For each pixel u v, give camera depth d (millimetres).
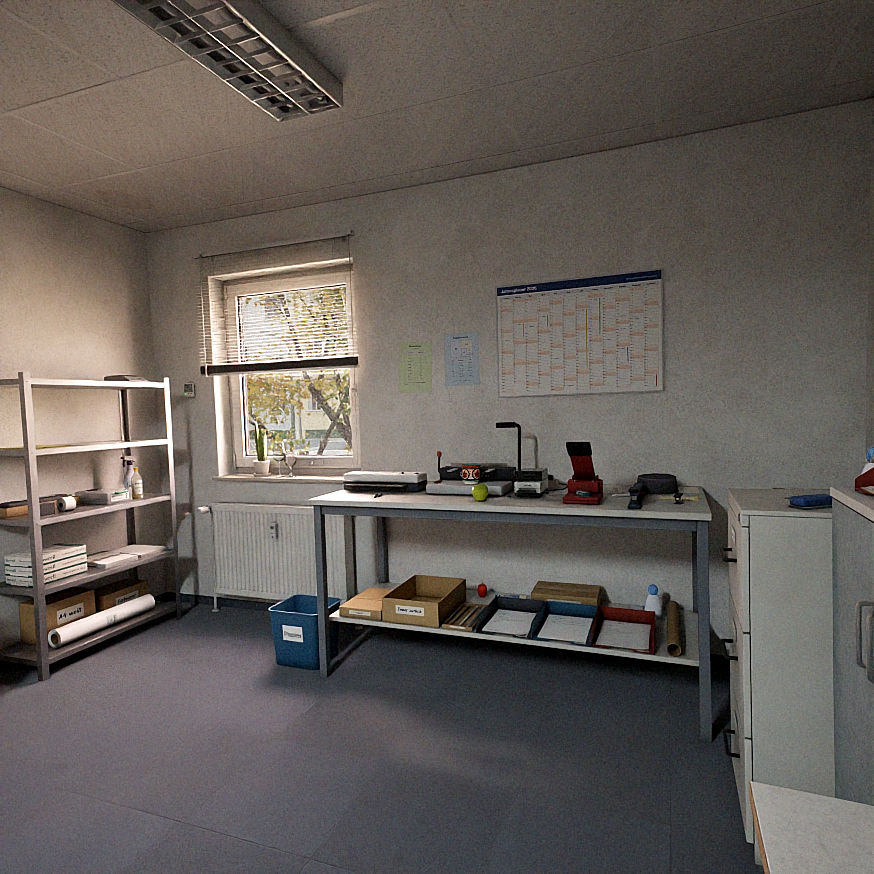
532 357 3195
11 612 3297
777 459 2808
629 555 3082
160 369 4173
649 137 2876
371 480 3103
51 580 3182
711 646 2967
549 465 3205
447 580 3220
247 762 2278
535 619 2719
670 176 2900
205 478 4088
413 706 2648
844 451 2710
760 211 2771
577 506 2474
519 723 2483
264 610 3966
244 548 3823
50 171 3081
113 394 3887
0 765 2338
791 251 2736
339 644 3364
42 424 3457
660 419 2984
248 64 2024
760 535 1662
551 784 2089
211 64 2041
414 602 2849
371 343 3554
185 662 3202
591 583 3163
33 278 3422
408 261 3432
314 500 2892
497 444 3305
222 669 3097
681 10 1960
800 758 1664
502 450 3297
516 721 2499
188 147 2831
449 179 3303
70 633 3251
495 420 3300
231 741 2425
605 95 2469
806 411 2754
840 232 2665
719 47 2172
